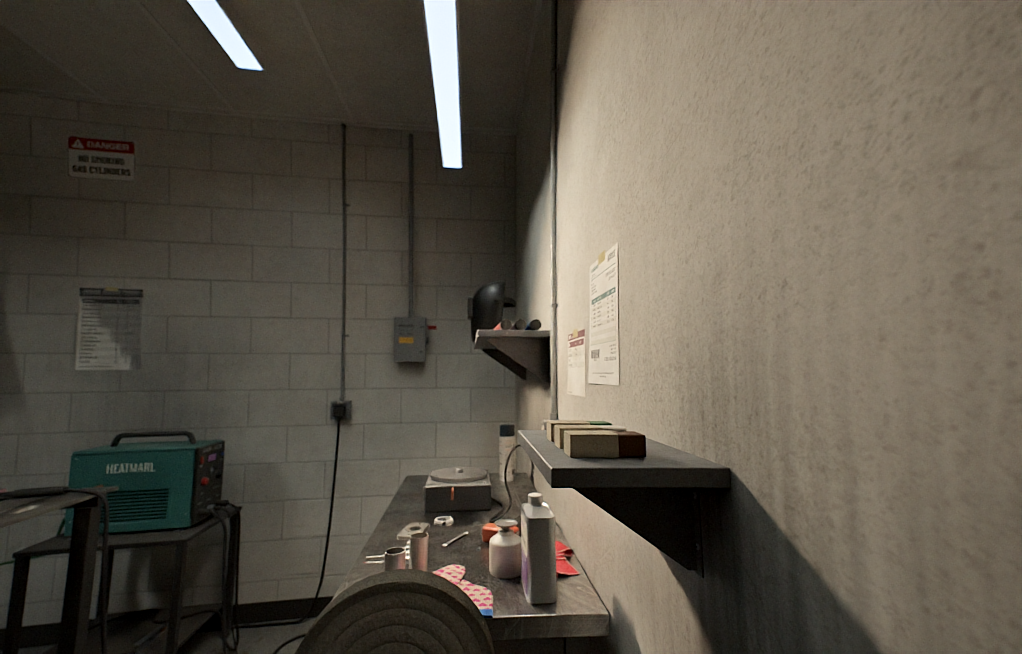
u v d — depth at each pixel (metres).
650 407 0.788
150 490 2.294
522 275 2.615
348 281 2.878
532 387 2.195
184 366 2.777
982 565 0.307
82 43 2.358
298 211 2.878
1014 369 0.288
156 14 2.147
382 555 1.256
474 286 2.940
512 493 1.856
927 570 0.339
